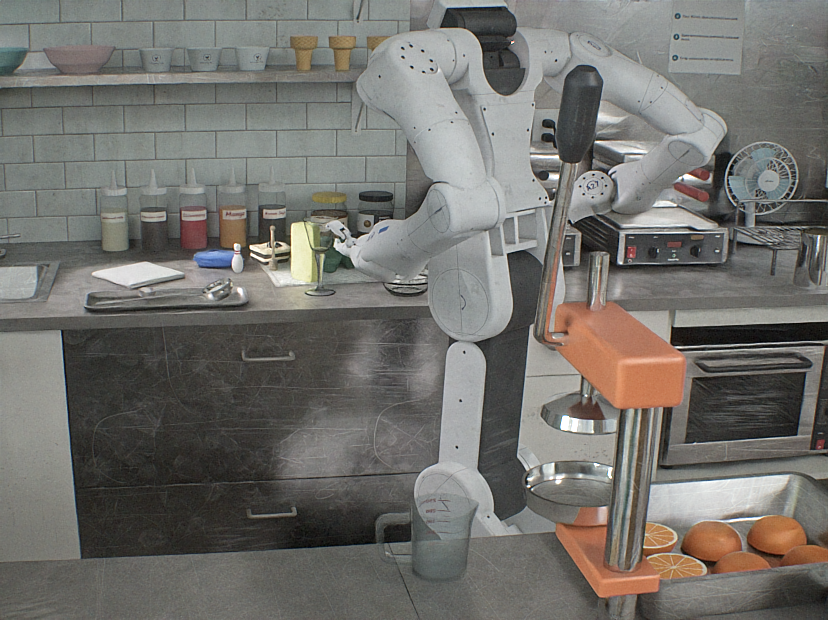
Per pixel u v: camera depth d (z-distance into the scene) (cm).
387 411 262.1
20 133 295.3
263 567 141.7
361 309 251.5
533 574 141.4
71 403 248.4
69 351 244.8
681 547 148.2
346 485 266.0
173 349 248.8
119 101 297.5
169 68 281.7
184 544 263.5
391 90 184.8
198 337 249.0
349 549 146.8
